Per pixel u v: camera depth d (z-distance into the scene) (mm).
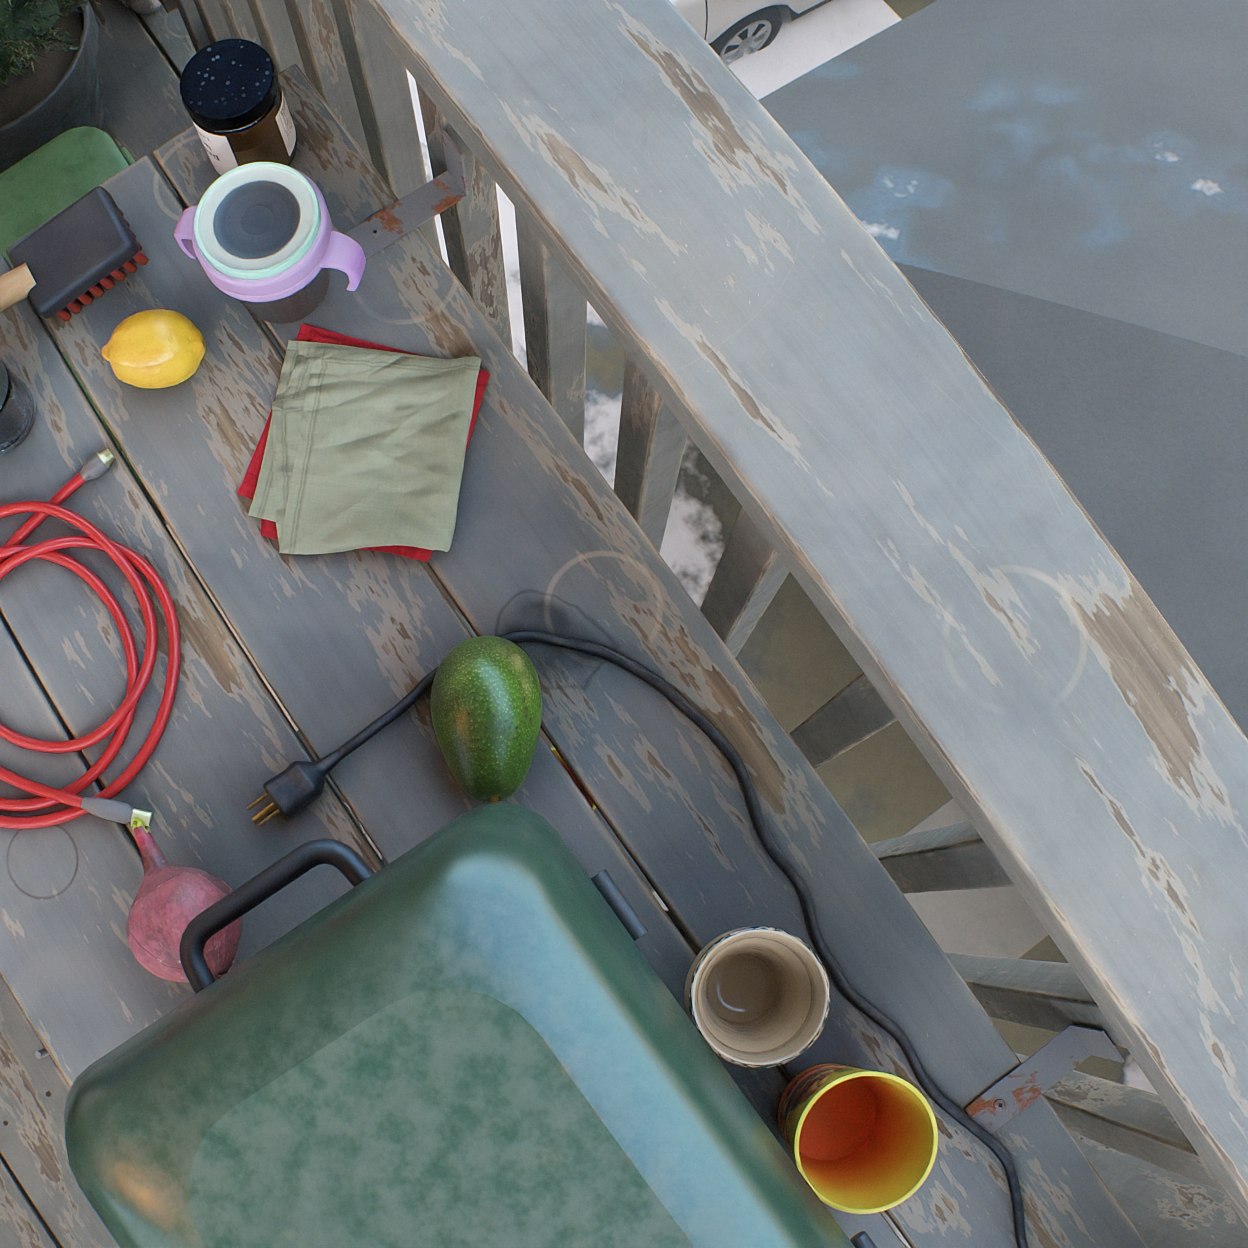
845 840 911
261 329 975
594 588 942
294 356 968
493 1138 621
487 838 675
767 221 745
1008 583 708
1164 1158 872
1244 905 677
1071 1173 869
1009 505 716
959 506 716
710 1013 838
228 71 904
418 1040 629
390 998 633
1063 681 699
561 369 1140
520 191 752
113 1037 880
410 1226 612
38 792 896
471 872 659
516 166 750
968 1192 867
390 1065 627
